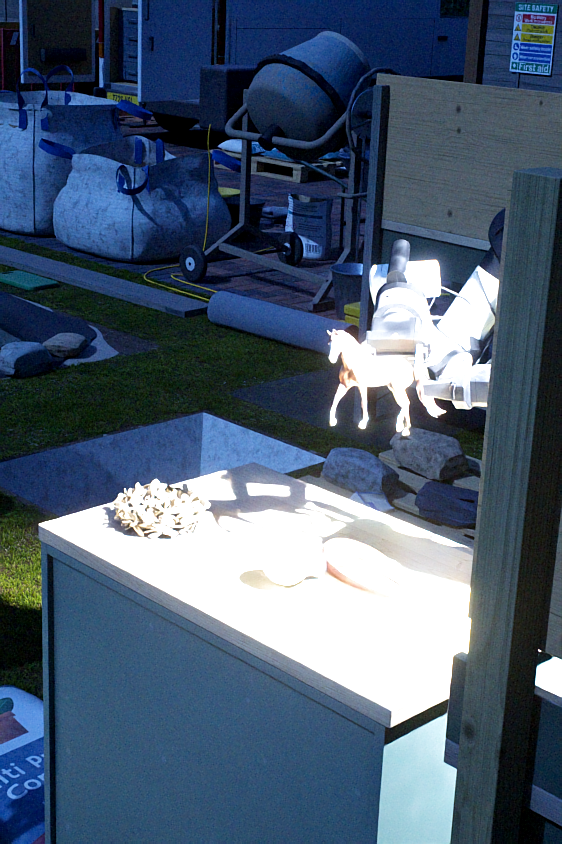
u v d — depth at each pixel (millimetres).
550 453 1534
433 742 1948
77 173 8773
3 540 4459
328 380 6358
